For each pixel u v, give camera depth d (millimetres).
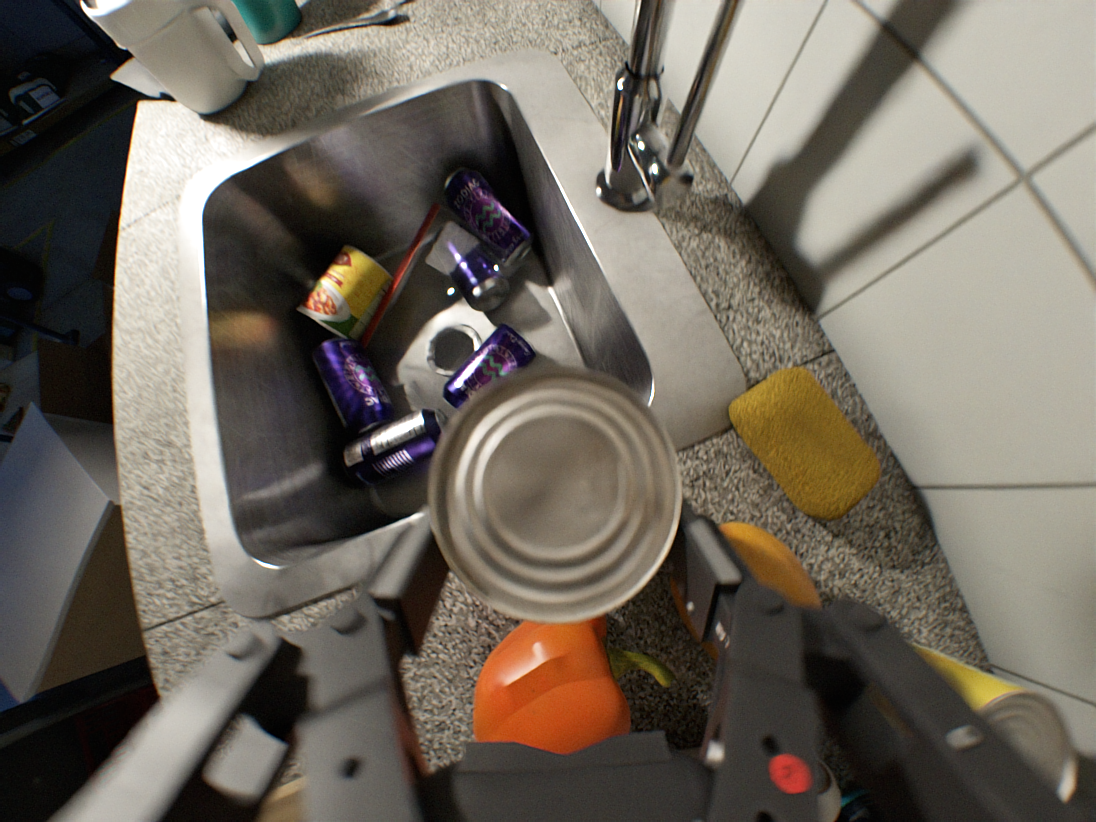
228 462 233
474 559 88
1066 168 101
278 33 329
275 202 334
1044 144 104
